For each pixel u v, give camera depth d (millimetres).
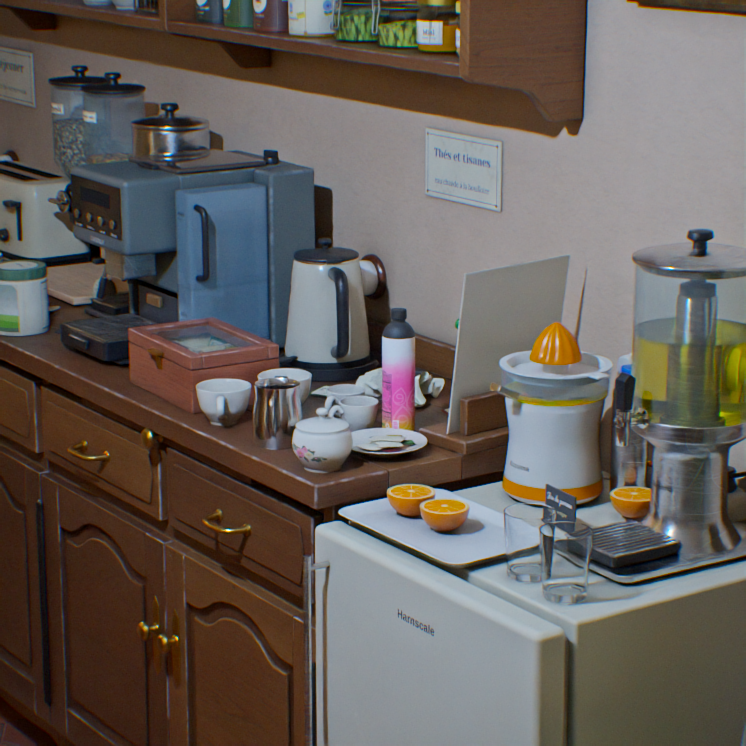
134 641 3698
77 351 3853
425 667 2842
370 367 3670
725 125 3003
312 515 3112
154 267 3798
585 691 2681
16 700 4256
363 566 2937
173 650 3563
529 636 2628
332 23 3452
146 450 3534
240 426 3355
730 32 2967
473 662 2741
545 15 3172
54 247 4557
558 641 2633
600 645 2678
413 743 2898
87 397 3658
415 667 2863
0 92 5092
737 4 2904
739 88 2969
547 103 3213
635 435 3066
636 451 3074
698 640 2782
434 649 2816
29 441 3951
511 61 3154
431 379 3495
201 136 4059
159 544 3548
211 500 3360
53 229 4547
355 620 2979
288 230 3787
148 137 4033
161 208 3696
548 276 3255
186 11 3891
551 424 3048
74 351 3853
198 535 3426
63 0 4325
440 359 3659
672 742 2797
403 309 3248
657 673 2750
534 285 3241
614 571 2782
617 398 2801
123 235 3674
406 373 3254
